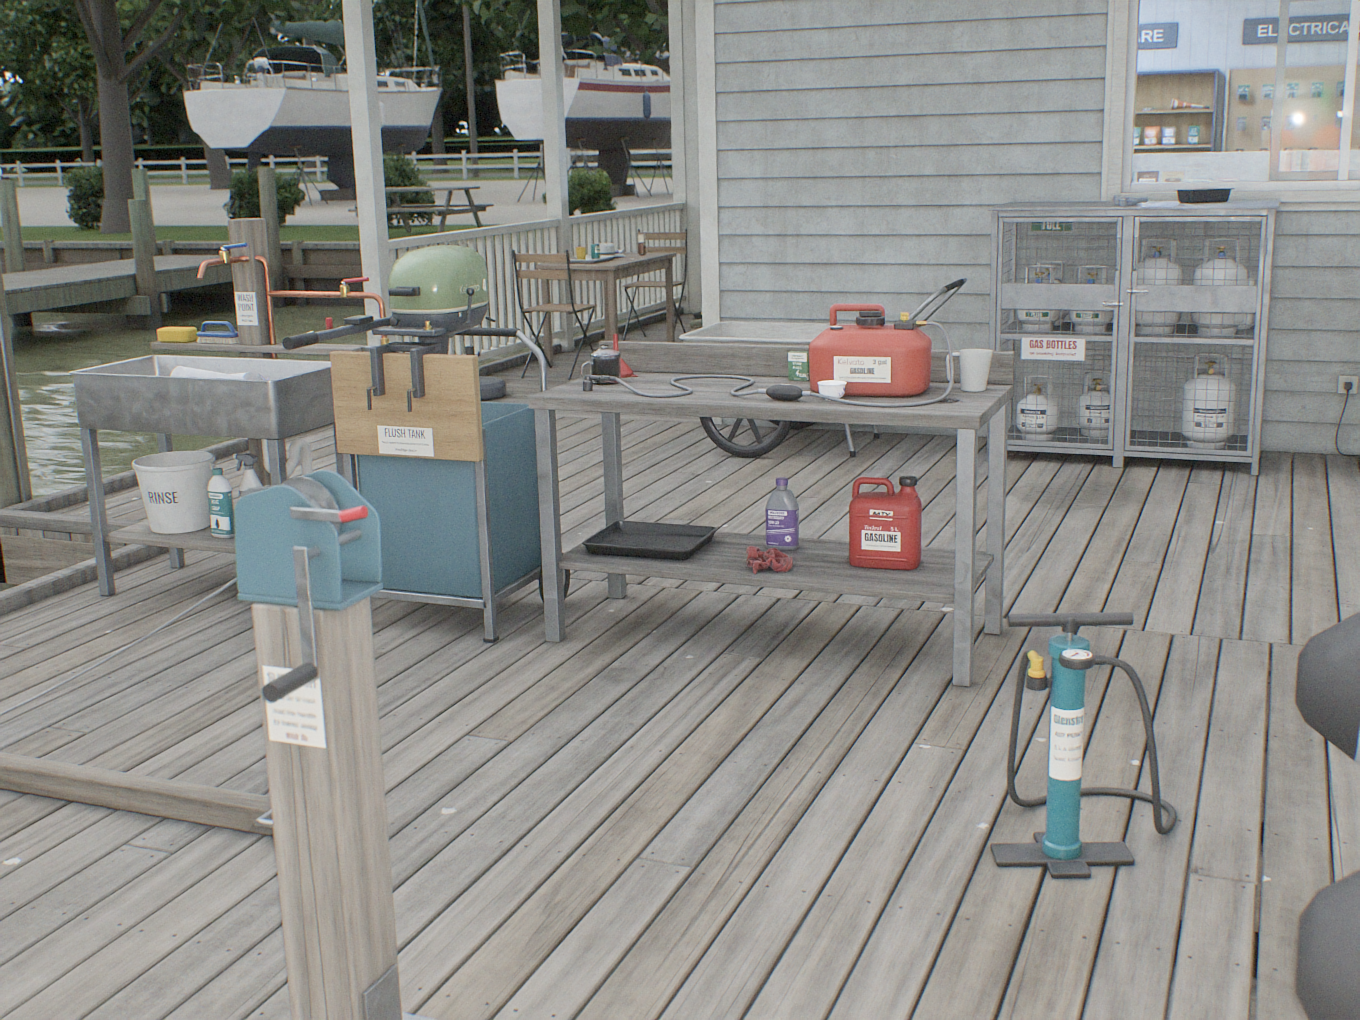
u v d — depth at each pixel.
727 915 3.111
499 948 3.004
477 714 4.235
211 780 3.838
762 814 3.565
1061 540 5.870
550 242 11.177
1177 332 7.048
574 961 2.949
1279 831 3.414
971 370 4.665
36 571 6.511
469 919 3.120
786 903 3.150
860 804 3.606
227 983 2.902
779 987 2.841
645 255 11.199
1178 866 3.264
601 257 10.908
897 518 4.547
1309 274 7.147
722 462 7.433
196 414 5.105
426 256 4.754
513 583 4.997
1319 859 3.280
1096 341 7.576
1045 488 6.752
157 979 2.925
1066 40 7.303
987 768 3.793
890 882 3.228
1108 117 7.303
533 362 10.964
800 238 8.026
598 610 5.143
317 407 5.203
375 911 2.589
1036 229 7.510
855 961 2.943
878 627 4.895
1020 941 3.004
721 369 4.970
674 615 5.068
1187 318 6.840
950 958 2.924
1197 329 7.133
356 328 4.694
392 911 2.641
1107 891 3.167
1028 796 3.625
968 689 4.331
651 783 3.754
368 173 8.894
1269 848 3.335
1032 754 3.867
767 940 3.007
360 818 2.527
